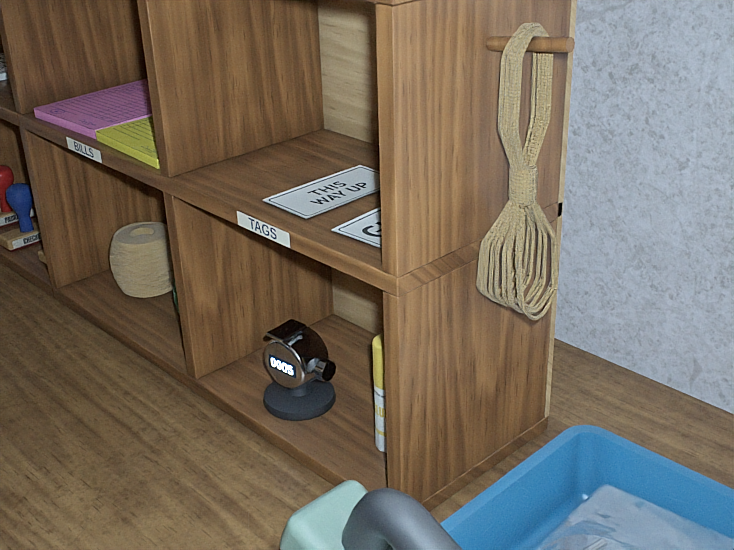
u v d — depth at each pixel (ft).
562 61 2.137
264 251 2.840
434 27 1.817
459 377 2.244
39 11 3.011
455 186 2.011
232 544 2.260
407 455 2.196
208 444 2.610
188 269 2.664
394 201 1.899
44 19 3.030
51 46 3.073
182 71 2.452
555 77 2.137
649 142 2.622
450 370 2.210
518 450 2.543
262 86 2.644
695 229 2.609
